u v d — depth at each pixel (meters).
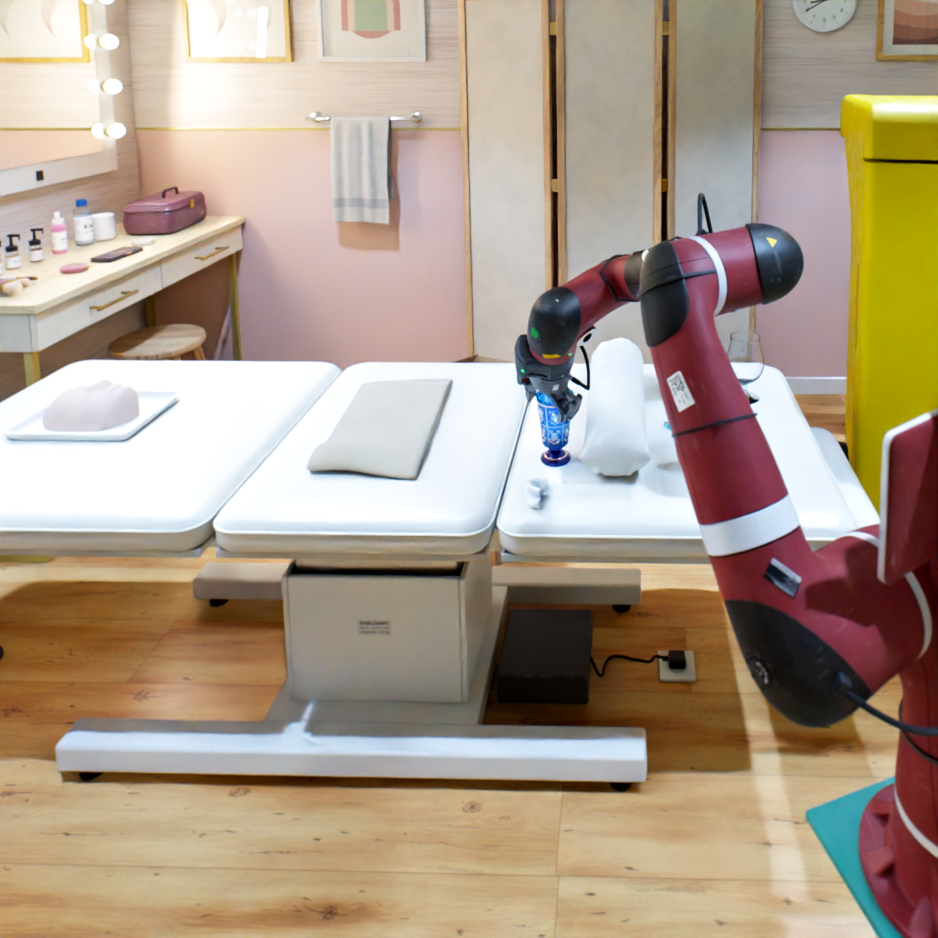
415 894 1.277
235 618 1.905
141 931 1.223
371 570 1.553
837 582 0.785
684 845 1.355
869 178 1.797
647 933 1.219
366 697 1.565
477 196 3.035
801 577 0.764
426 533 1.304
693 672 1.725
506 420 1.665
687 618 1.902
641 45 2.828
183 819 1.403
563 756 1.439
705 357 0.838
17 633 1.857
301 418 1.734
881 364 1.827
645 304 0.899
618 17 2.819
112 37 2.837
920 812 0.813
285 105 3.074
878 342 1.824
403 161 3.089
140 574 2.068
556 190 2.894
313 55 3.048
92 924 1.233
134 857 1.336
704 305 0.867
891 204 1.788
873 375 1.833
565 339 1.231
